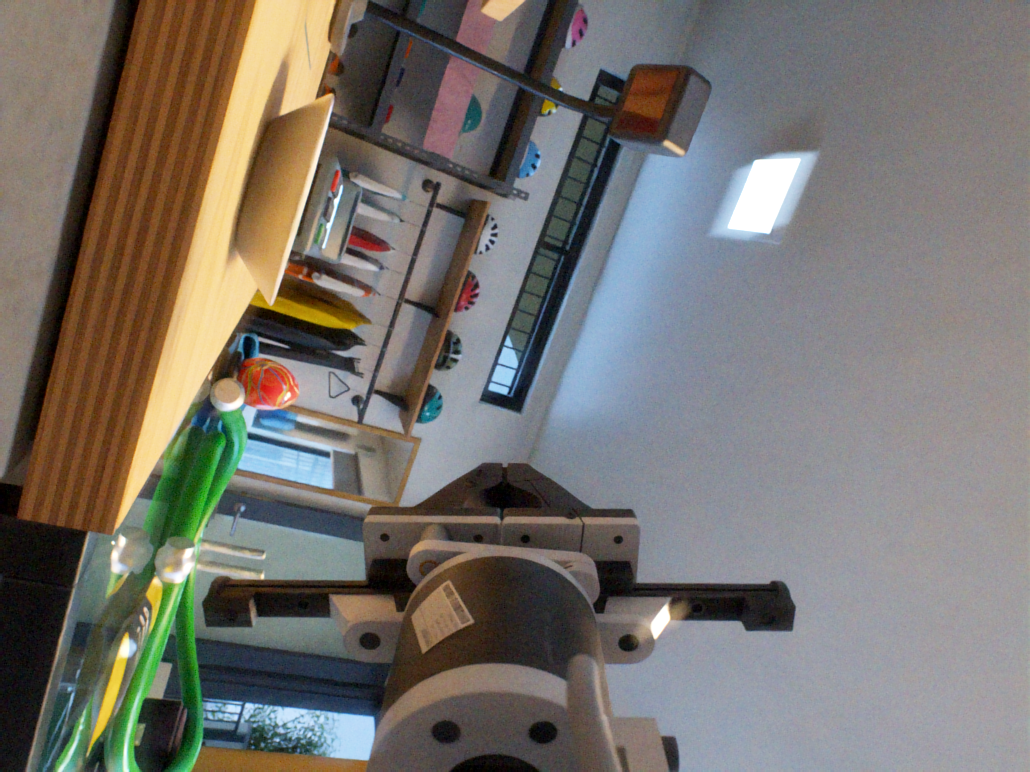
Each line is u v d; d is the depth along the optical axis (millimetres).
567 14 2887
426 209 3334
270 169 304
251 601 203
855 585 1690
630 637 194
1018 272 1531
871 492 1722
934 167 1821
